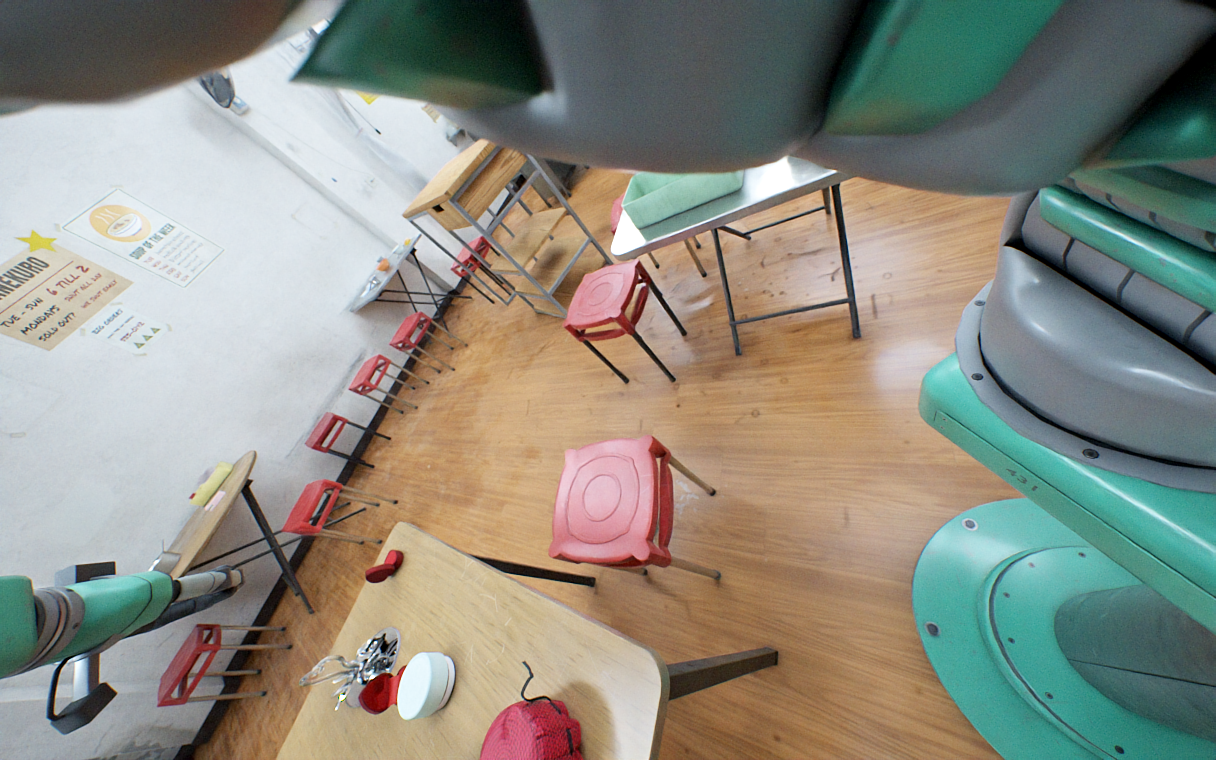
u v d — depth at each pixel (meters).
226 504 1.800
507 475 1.807
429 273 3.696
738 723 0.831
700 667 0.509
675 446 1.337
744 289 1.551
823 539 0.927
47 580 1.816
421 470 2.343
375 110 3.444
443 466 2.209
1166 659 0.344
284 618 2.372
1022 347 0.192
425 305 3.699
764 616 0.912
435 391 2.889
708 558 1.065
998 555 0.707
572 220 3.136
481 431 2.167
